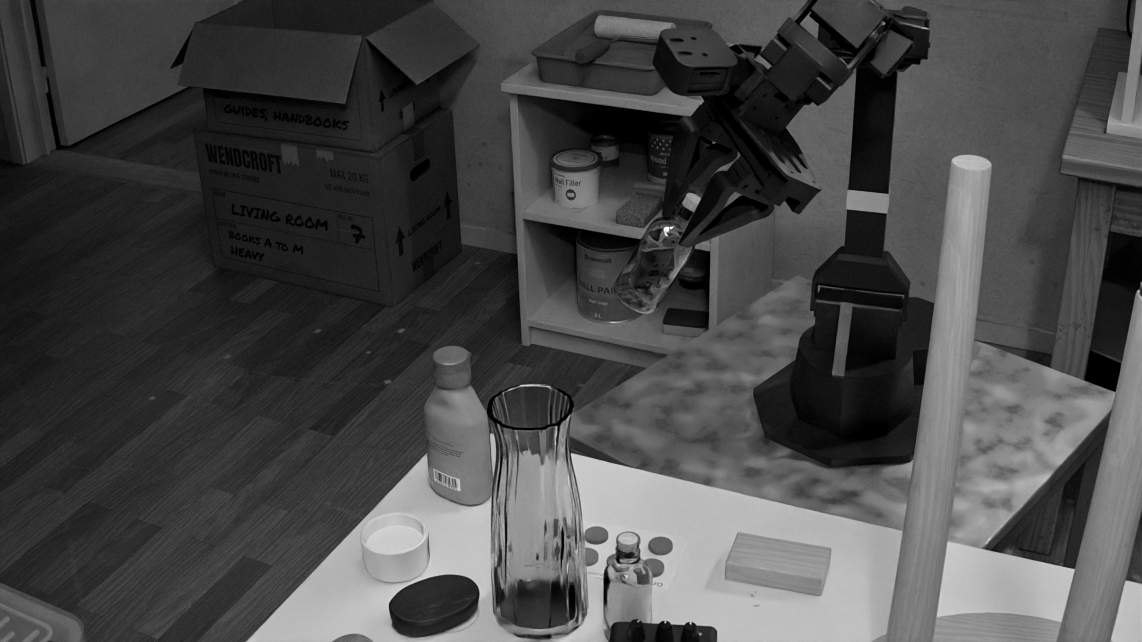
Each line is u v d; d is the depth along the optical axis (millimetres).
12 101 4062
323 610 1137
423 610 1107
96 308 3270
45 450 2715
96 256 3535
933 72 2778
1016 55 2681
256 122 3164
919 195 2915
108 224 3717
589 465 1317
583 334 2955
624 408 1488
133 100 4486
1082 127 2068
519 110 2784
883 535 1201
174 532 2465
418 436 2733
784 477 1363
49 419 2821
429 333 3106
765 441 1421
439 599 1118
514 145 2817
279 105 3114
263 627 1118
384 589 1160
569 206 2886
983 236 808
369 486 2584
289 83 2976
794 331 1625
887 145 1316
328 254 3240
